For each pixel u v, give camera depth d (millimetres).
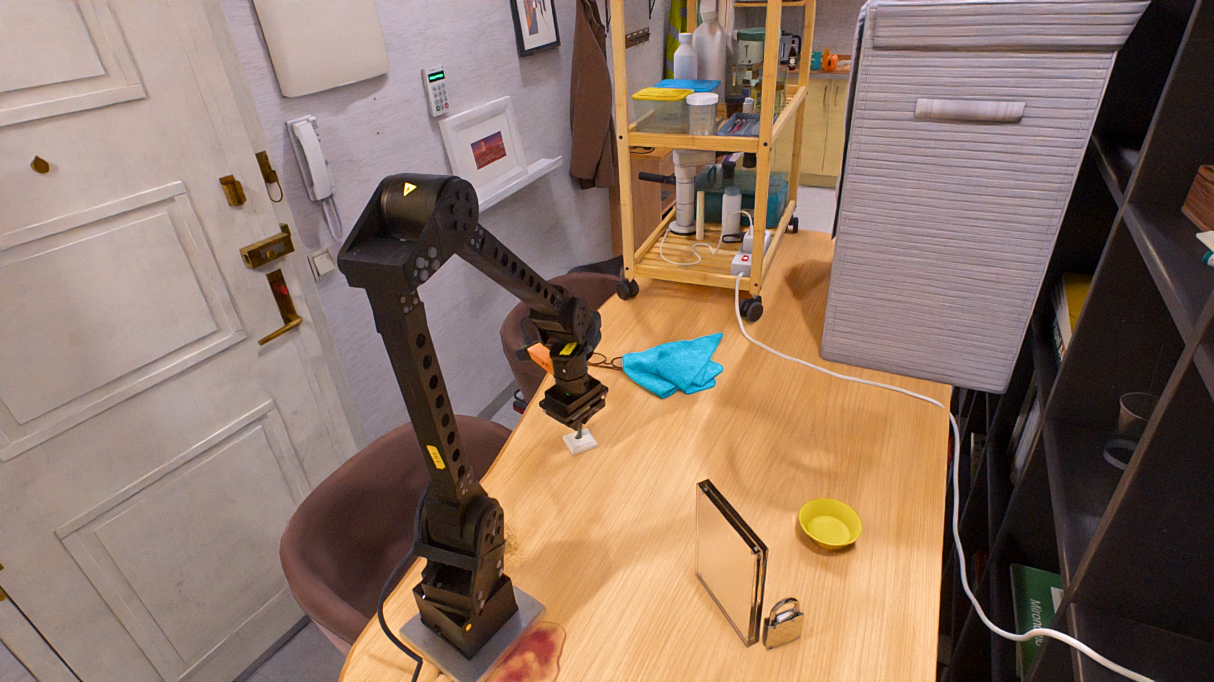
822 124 4989
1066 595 760
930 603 856
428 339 652
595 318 1089
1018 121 994
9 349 1258
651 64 3824
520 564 948
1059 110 964
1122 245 860
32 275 1262
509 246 2817
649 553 952
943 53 992
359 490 1214
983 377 1218
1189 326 587
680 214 1753
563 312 977
